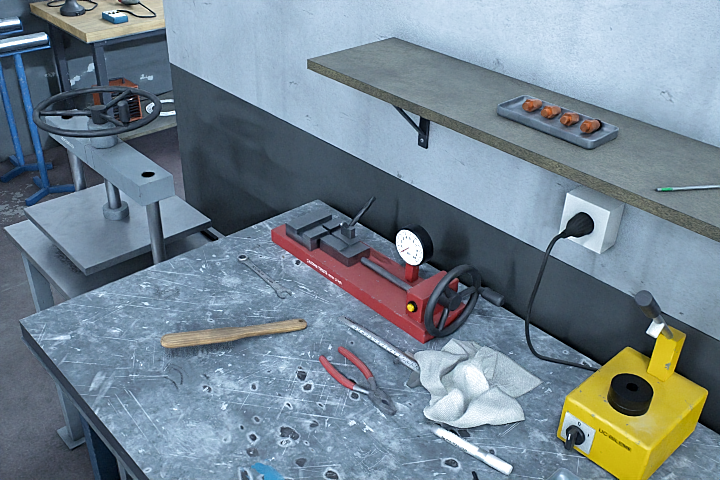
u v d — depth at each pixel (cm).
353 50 136.2
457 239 150.8
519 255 139.5
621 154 101.1
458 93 119.0
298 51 168.5
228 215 222.3
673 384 112.6
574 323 135.3
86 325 135.3
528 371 127.8
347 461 110.2
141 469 107.9
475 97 117.7
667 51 104.8
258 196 204.9
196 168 227.2
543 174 128.7
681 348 111.6
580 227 117.7
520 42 122.8
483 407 115.7
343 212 177.3
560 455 112.3
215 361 128.0
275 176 194.6
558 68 119.1
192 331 127.0
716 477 109.6
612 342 130.2
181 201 184.9
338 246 149.9
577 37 114.6
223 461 109.5
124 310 139.4
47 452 218.8
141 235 170.9
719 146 104.0
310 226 156.6
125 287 145.6
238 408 118.7
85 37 317.7
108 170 161.6
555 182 127.4
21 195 348.8
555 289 135.8
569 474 107.3
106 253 164.1
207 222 177.1
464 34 131.0
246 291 145.5
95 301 141.5
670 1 102.1
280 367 127.2
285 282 148.5
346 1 150.8
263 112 188.2
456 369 122.4
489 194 139.8
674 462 111.8
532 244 136.2
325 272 149.5
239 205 214.9
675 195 91.4
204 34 196.4
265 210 204.7
